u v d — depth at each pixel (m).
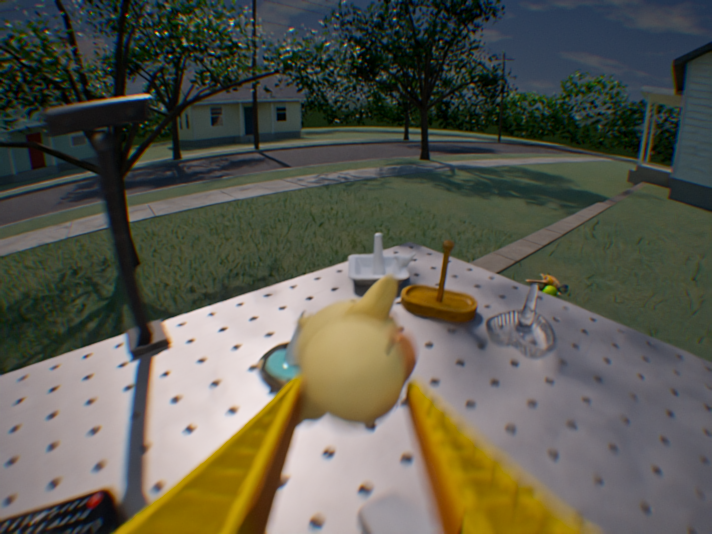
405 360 0.153
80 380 0.340
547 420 0.313
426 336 0.462
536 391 0.354
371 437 0.307
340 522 0.226
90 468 0.237
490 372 0.390
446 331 0.472
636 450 0.258
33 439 0.247
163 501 0.061
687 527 0.173
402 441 0.303
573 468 0.255
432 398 0.132
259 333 0.462
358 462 0.281
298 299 0.552
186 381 0.364
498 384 0.376
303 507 0.237
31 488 0.200
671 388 0.327
